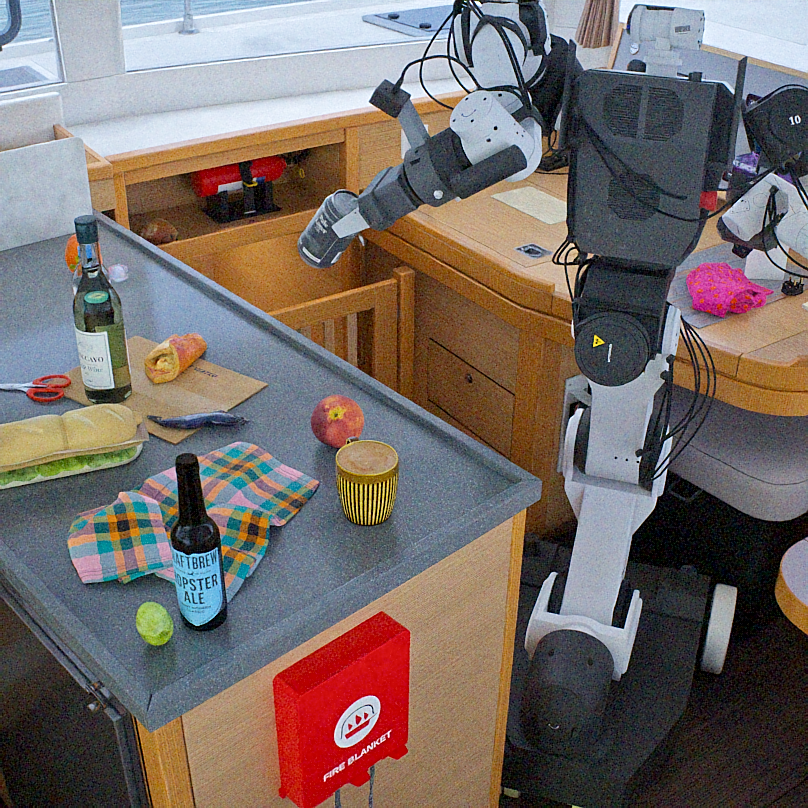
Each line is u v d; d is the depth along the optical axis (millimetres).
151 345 1857
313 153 2945
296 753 1286
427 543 1364
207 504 1451
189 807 1247
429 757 1589
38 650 1361
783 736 2229
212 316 1958
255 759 1301
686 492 2488
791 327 2203
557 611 2149
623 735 2039
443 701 1553
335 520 1432
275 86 2981
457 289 2609
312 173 2981
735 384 2127
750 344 2140
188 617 1239
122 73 2812
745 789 2112
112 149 2615
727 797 2096
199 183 2782
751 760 2177
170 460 1558
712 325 2213
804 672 2392
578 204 1701
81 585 1319
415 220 2682
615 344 1688
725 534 2427
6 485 1490
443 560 1414
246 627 1254
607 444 2069
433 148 1408
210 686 1173
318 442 1596
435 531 1386
